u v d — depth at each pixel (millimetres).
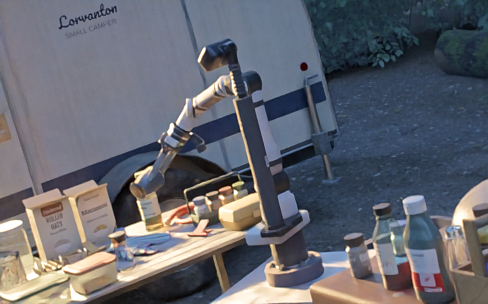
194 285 5779
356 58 10777
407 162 7208
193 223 4096
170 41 5886
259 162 3459
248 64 6095
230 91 3574
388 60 10336
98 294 3649
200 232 3962
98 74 5722
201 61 3439
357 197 6725
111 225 4213
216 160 6043
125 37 5775
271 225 3499
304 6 6222
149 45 5836
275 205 3490
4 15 5496
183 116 3758
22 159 5571
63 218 4114
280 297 3522
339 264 3676
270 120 6171
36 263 4032
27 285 3649
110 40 5741
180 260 3771
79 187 4221
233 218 3902
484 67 8847
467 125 7718
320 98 6303
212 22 5987
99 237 4191
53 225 4101
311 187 7191
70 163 5684
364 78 10234
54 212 4099
